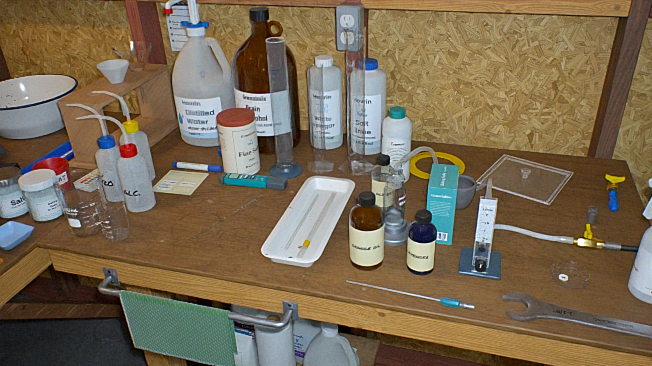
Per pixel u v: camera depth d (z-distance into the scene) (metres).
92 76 1.699
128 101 1.707
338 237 1.028
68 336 2.034
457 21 1.304
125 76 1.378
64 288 2.150
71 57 1.687
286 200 1.151
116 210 1.137
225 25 1.484
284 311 0.949
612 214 1.068
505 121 1.390
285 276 0.933
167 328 0.996
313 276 0.931
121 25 1.579
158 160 1.334
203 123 1.348
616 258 0.948
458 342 0.873
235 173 1.228
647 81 1.249
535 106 1.350
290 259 0.934
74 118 1.252
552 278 0.907
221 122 1.185
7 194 1.092
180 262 0.976
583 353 0.812
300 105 1.538
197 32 1.292
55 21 1.638
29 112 1.409
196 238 1.040
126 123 1.187
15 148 1.421
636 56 1.149
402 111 1.125
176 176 1.258
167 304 0.964
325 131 1.332
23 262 1.034
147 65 1.454
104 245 1.029
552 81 1.309
